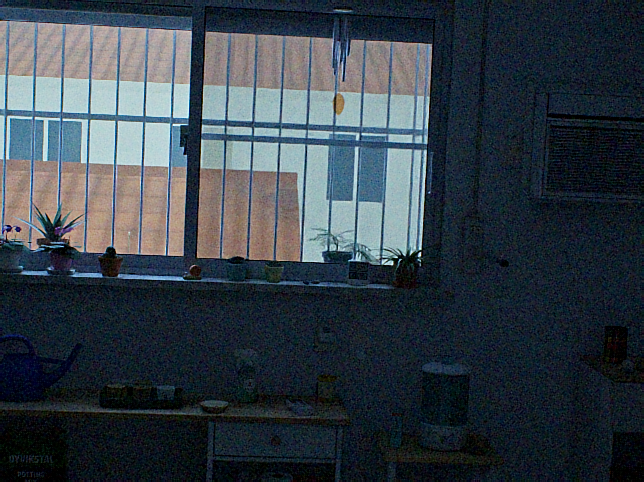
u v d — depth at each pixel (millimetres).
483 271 4109
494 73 4054
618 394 3769
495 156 4078
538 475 4184
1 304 4001
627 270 4145
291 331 4079
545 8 4048
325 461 3772
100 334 4033
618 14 4068
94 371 4042
